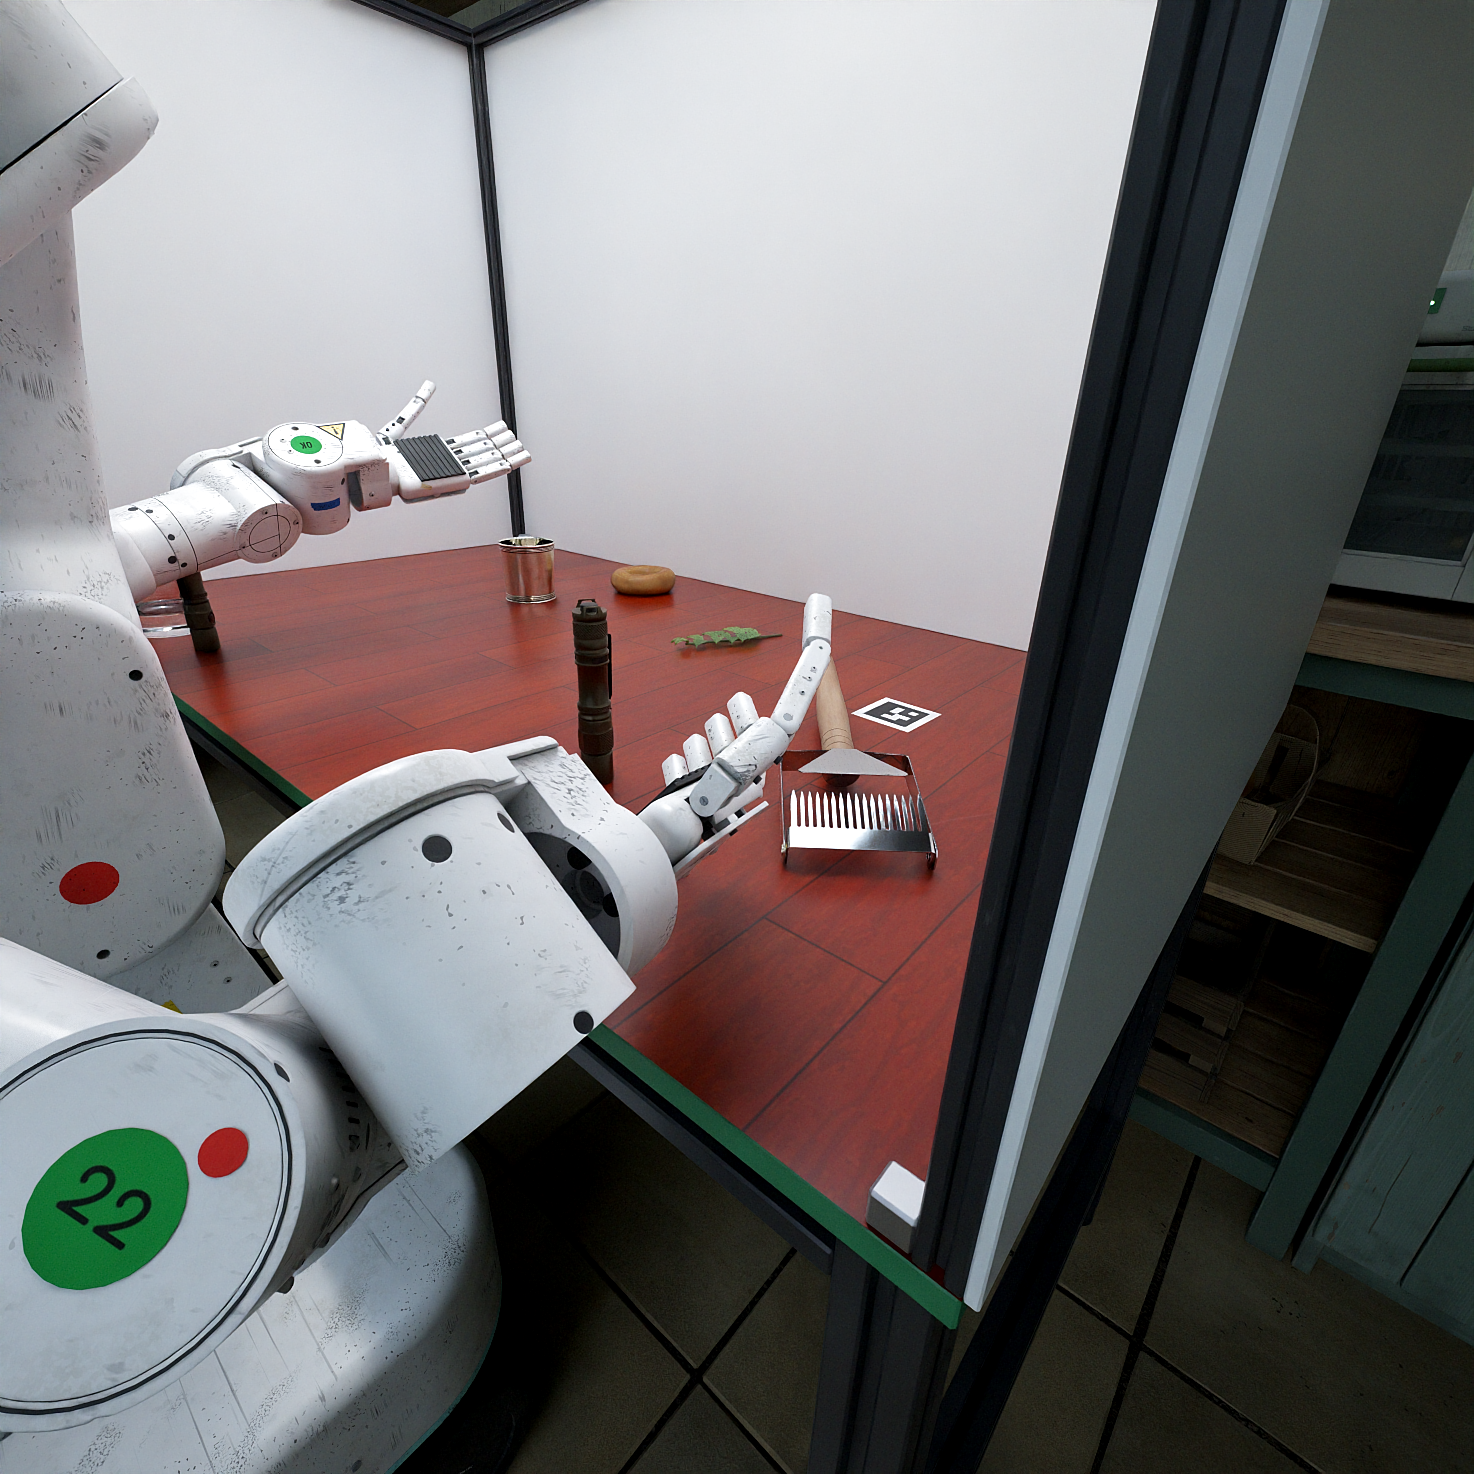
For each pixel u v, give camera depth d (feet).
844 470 3.454
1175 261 0.458
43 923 1.573
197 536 2.420
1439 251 1.713
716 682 2.703
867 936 1.428
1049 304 2.726
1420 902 2.763
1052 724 0.602
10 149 0.903
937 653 3.094
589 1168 3.824
